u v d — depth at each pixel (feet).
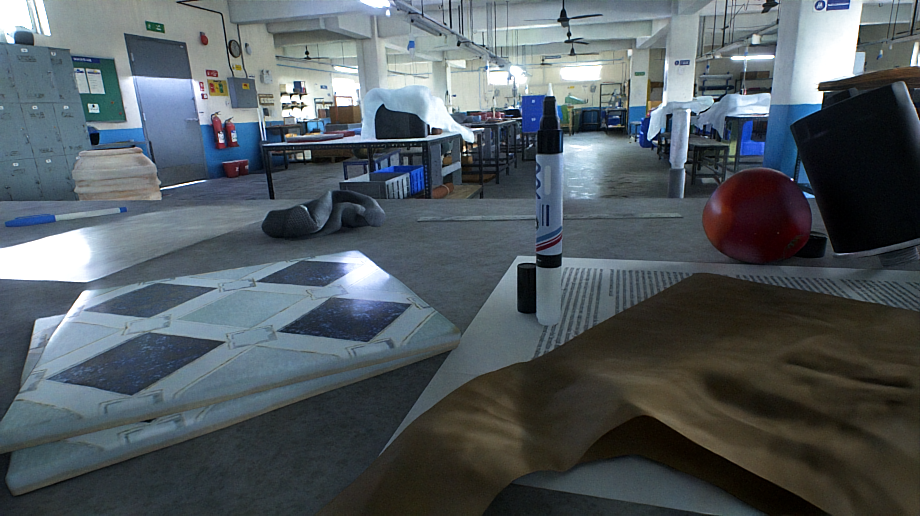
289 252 1.697
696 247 1.561
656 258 1.466
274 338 0.886
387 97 11.533
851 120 1.204
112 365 0.810
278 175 29.517
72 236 2.084
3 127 16.947
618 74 64.164
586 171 25.533
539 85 66.384
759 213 1.256
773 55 53.093
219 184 26.491
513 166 29.071
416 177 16.187
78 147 19.553
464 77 68.294
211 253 1.726
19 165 17.484
